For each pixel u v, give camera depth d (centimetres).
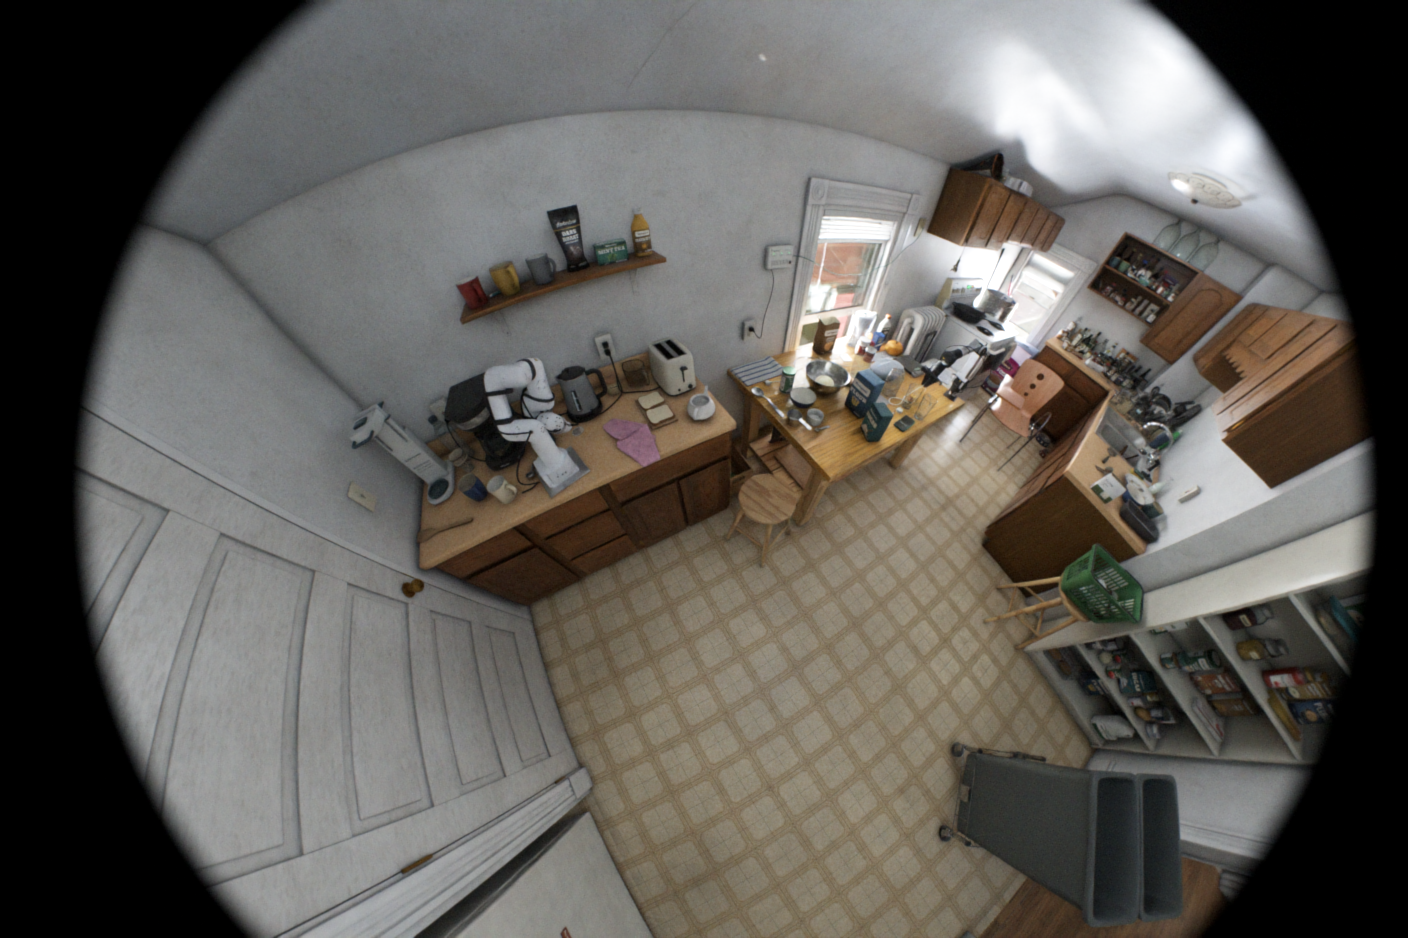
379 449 90.3
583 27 33.6
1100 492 112.8
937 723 134.7
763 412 172.4
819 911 85.7
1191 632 74.9
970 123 83.0
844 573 187.5
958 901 80.0
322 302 55.2
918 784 117.6
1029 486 184.6
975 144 99.8
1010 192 125.3
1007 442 261.6
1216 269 95.1
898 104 75.1
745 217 114.1
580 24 32.7
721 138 82.7
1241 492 57.4
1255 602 41.9
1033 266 231.8
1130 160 74.3
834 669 155.3
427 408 103.6
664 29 39.2
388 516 85.4
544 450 100.2
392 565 79.3
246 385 39.0
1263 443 44.5
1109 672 102.4
